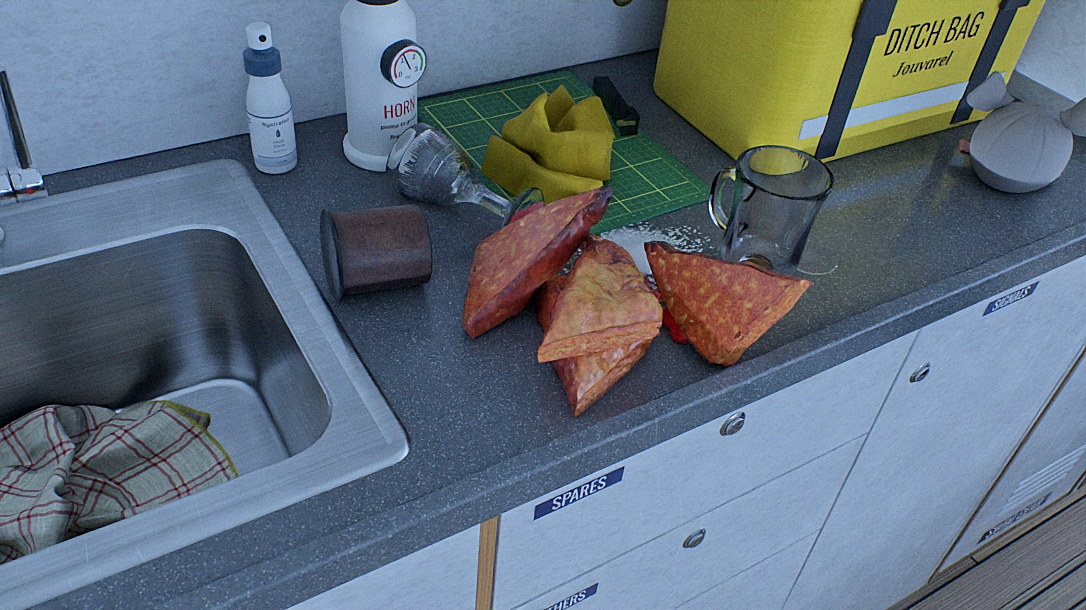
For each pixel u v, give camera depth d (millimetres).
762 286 705
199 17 862
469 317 745
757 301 707
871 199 965
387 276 753
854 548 1223
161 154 923
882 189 982
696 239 886
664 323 781
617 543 814
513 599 774
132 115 887
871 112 991
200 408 921
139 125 896
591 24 1115
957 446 1180
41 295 800
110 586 563
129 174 892
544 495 691
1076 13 1079
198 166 905
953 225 940
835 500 1064
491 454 666
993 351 1025
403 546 608
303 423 792
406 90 889
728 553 980
